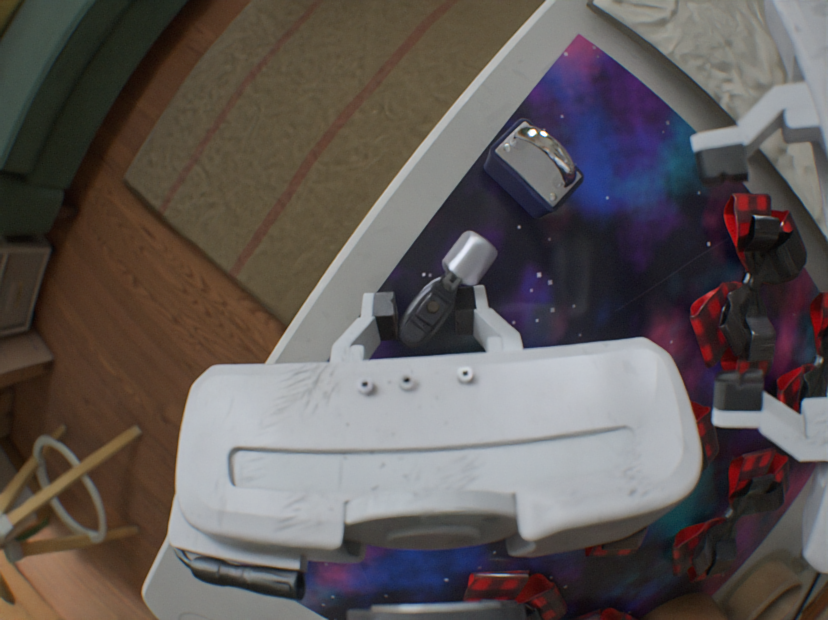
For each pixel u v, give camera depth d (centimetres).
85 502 111.2
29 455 112.2
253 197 96.7
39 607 117.8
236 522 11.1
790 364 22.2
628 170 21.9
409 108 92.9
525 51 21.6
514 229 22.5
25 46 52.7
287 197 96.3
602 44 21.3
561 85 21.6
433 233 22.8
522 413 13.5
